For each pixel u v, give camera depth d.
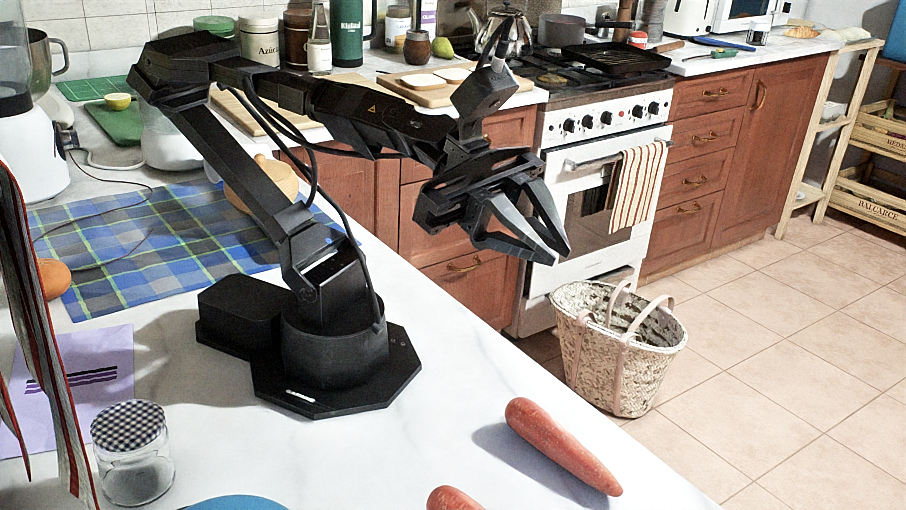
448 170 0.655
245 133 1.634
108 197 1.310
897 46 3.147
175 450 0.793
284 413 0.853
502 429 0.850
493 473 0.790
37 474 0.753
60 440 0.468
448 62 2.262
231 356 0.939
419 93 1.892
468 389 0.909
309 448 0.807
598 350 2.165
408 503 0.748
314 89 0.762
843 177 3.467
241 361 0.932
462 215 0.672
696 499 0.774
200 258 1.145
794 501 1.990
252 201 0.869
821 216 3.519
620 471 0.803
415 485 0.769
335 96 0.764
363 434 0.830
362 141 0.765
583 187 2.305
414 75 1.987
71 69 1.873
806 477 2.071
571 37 2.486
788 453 2.152
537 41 2.566
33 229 1.197
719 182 2.853
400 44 2.294
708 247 3.013
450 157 0.691
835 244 3.367
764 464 2.107
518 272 2.391
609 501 0.765
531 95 2.019
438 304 1.073
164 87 0.847
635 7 2.987
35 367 0.564
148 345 0.949
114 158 1.470
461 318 1.045
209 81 0.821
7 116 1.213
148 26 1.950
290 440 0.816
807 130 3.138
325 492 0.754
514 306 2.453
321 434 0.826
